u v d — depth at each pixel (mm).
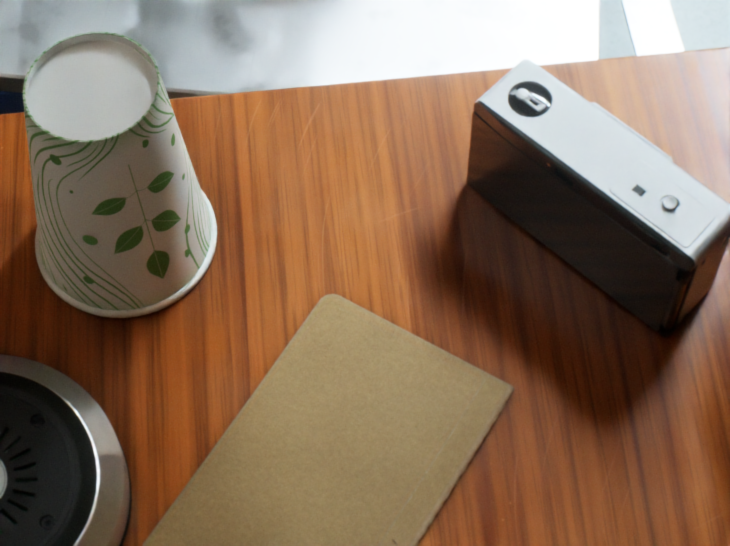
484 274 651
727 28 1825
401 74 836
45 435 606
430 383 619
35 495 591
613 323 629
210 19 875
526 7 853
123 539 596
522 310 638
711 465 583
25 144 723
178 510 599
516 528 580
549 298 640
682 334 621
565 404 609
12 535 581
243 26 869
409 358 627
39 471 597
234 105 723
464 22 852
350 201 683
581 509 581
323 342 637
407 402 615
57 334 660
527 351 626
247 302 658
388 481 595
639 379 611
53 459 599
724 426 593
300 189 690
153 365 645
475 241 662
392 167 691
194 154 708
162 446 622
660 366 613
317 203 684
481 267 654
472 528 583
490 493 591
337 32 859
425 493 590
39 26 887
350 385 623
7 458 602
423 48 844
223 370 640
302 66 847
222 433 622
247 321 652
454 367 622
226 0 882
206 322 654
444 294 648
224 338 649
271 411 621
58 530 580
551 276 646
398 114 708
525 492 589
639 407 604
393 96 715
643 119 689
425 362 625
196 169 703
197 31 871
